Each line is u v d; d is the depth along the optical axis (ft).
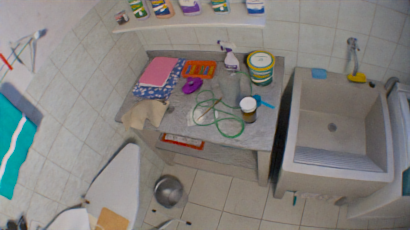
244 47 4.088
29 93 2.375
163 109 4.114
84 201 3.190
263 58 3.656
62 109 3.060
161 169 6.521
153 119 3.981
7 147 1.340
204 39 4.222
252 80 3.947
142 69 4.979
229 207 5.546
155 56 5.022
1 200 1.766
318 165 3.002
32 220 2.296
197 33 4.135
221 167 6.061
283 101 5.092
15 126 1.463
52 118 2.869
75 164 3.413
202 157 5.034
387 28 2.434
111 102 4.232
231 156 4.894
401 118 2.690
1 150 1.279
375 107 3.454
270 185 5.639
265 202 5.402
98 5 3.345
